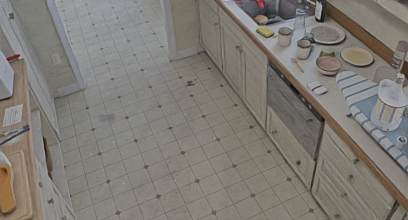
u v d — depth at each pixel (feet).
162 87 11.004
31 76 7.805
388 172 5.364
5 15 6.940
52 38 9.312
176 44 11.555
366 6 7.237
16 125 5.705
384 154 5.597
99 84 11.029
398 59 6.355
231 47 9.417
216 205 8.326
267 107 8.855
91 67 11.608
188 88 11.008
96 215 7.978
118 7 14.387
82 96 10.636
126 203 8.236
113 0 14.815
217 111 10.380
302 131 7.430
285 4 8.922
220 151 9.400
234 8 8.464
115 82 11.110
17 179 4.895
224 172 8.960
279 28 7.320
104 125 9.857
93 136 9.570
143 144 9.452
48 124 8.337
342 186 6.807
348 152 6.180
